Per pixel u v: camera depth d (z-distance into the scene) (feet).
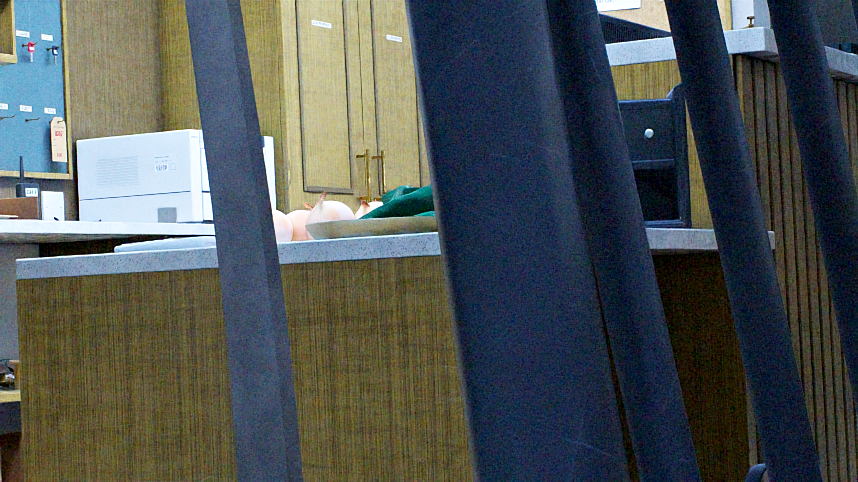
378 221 8.988
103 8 18.192
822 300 11.750
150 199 17.242
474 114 1.259
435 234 8.210
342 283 8.425
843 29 35.010
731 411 10.543
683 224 9.994
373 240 8.352
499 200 1.250
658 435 1.414
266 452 3.454
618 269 1.427
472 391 1.261
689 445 1.419
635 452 1.427
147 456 8.914
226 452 8.708
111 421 9.012
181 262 8.827
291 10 18.453
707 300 10.610
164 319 8.871
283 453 3.454
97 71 18.060
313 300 8.494
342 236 9.095
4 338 16.762
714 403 10.589
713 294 10.594
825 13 35.167
